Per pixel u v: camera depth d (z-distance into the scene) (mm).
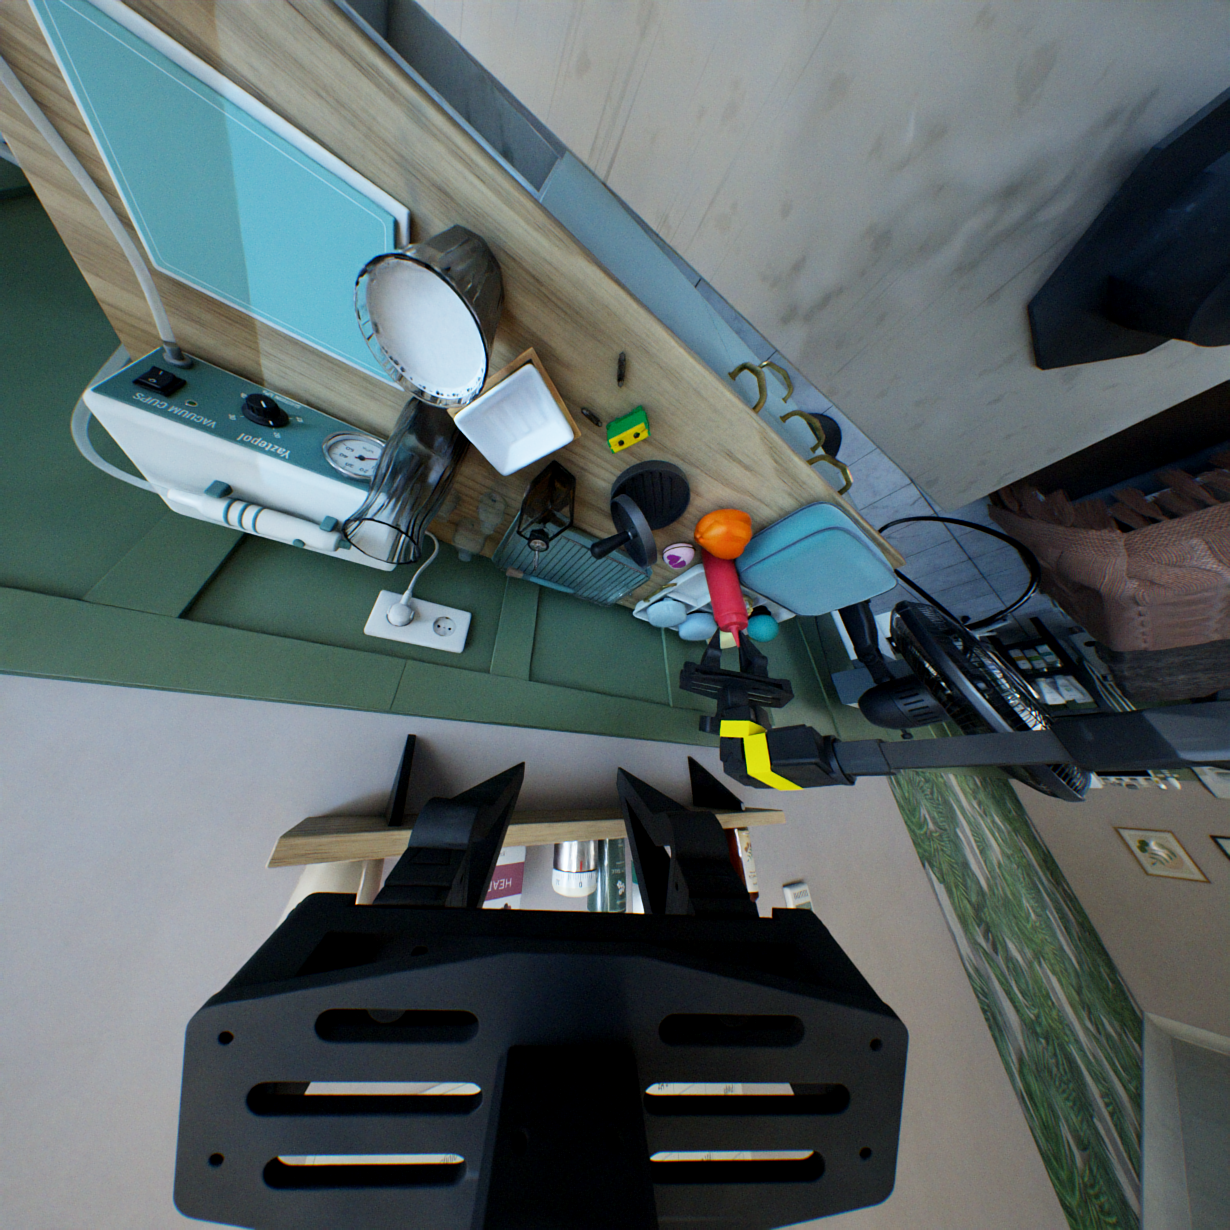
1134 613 1095
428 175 230
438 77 547
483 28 185
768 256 262
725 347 638
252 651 405
